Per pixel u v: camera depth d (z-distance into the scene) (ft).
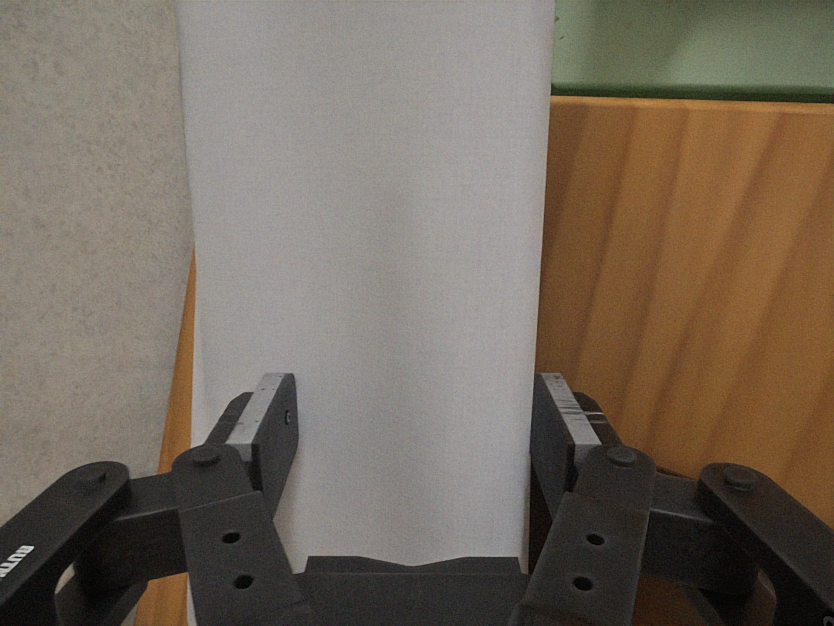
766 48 0.732
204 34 0.466
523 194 0.376
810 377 0.438
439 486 0.426
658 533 0.341
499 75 0.354
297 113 0.449
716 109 0.478
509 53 0.352
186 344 0.873
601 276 0.526
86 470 0.340
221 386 0.537
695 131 0.484
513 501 0.424
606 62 0.845
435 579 0.270
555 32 0.889
